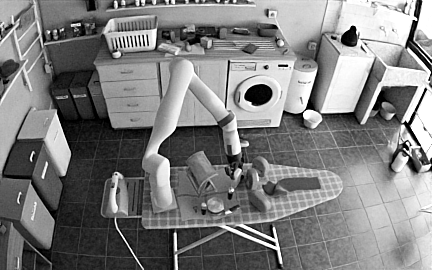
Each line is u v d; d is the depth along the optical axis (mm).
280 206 1436
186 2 2565
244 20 2828
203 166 1404
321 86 3154
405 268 1892
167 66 2454
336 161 2808
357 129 3166
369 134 3114
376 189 2552
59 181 2373
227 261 2059
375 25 2905
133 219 2277
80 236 2110
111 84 2520
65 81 2849
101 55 2412
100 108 3018
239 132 3057
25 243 1527
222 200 1404
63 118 3112
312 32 2973
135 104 2715
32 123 2224
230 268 2018
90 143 2856
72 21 2586
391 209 2375
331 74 2887
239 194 1483
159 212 1386
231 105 2847
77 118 3099
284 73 2626
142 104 2724
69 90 2820
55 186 2271
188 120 2926
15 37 1901
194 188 1484
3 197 1649
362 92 3133
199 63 2469
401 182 2606
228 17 2790
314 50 3143
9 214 1560
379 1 2677
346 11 2782
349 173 2700
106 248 2066
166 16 2715
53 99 2978
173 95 1105
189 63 1079
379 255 2038
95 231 2162
